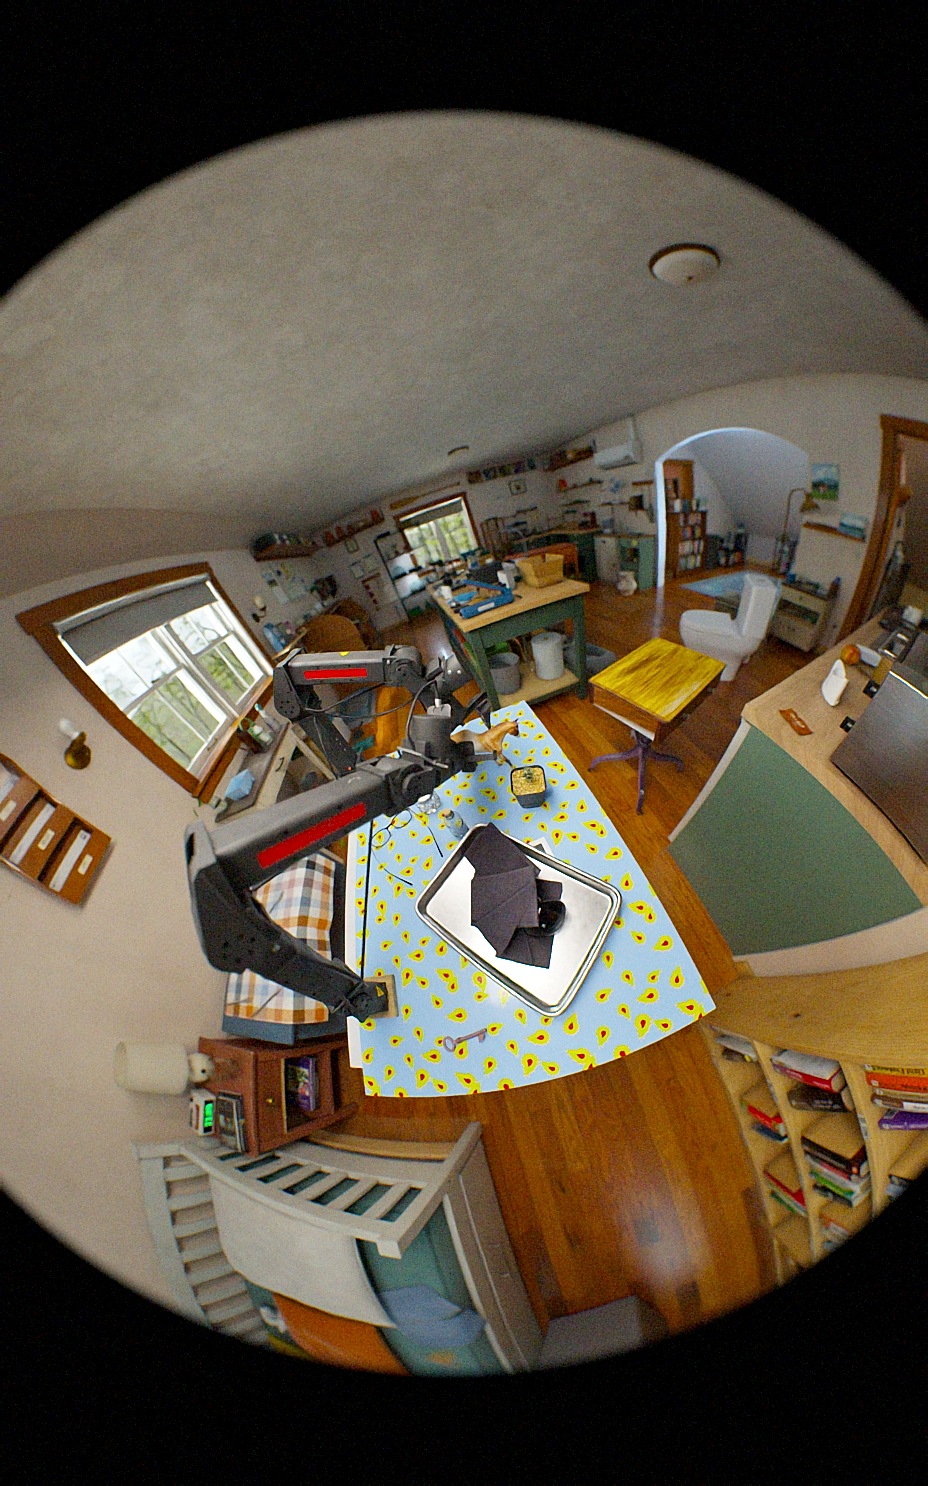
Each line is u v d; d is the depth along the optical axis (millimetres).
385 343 477
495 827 517
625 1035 225
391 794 311
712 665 810
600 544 3286
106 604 670
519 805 581
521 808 574
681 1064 420
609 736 1621
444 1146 392
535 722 749
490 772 677
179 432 427
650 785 1284
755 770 481
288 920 883
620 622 2610
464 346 593
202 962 692
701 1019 445
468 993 345
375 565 4405
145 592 885
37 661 353
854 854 208
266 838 188
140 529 732
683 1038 486
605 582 3683
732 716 1322
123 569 743
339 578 4411
